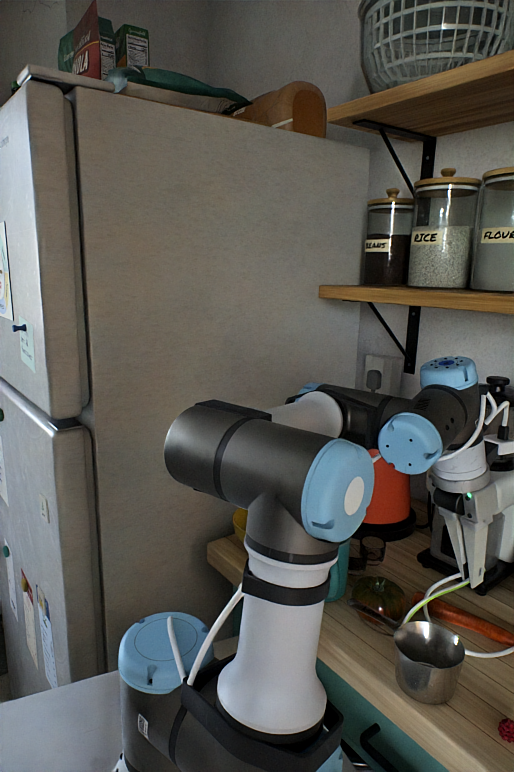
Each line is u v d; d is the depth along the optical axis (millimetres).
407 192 1100
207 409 462
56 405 818
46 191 747
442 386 586
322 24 1229
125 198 815
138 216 833
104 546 916
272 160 961
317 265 1076
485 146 955
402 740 667
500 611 780
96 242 802
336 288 971
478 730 578
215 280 940
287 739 390
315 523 371
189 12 1558
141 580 976
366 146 1170
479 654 685
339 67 1204
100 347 839
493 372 997
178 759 440
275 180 973
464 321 1032
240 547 944
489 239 789
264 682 398
